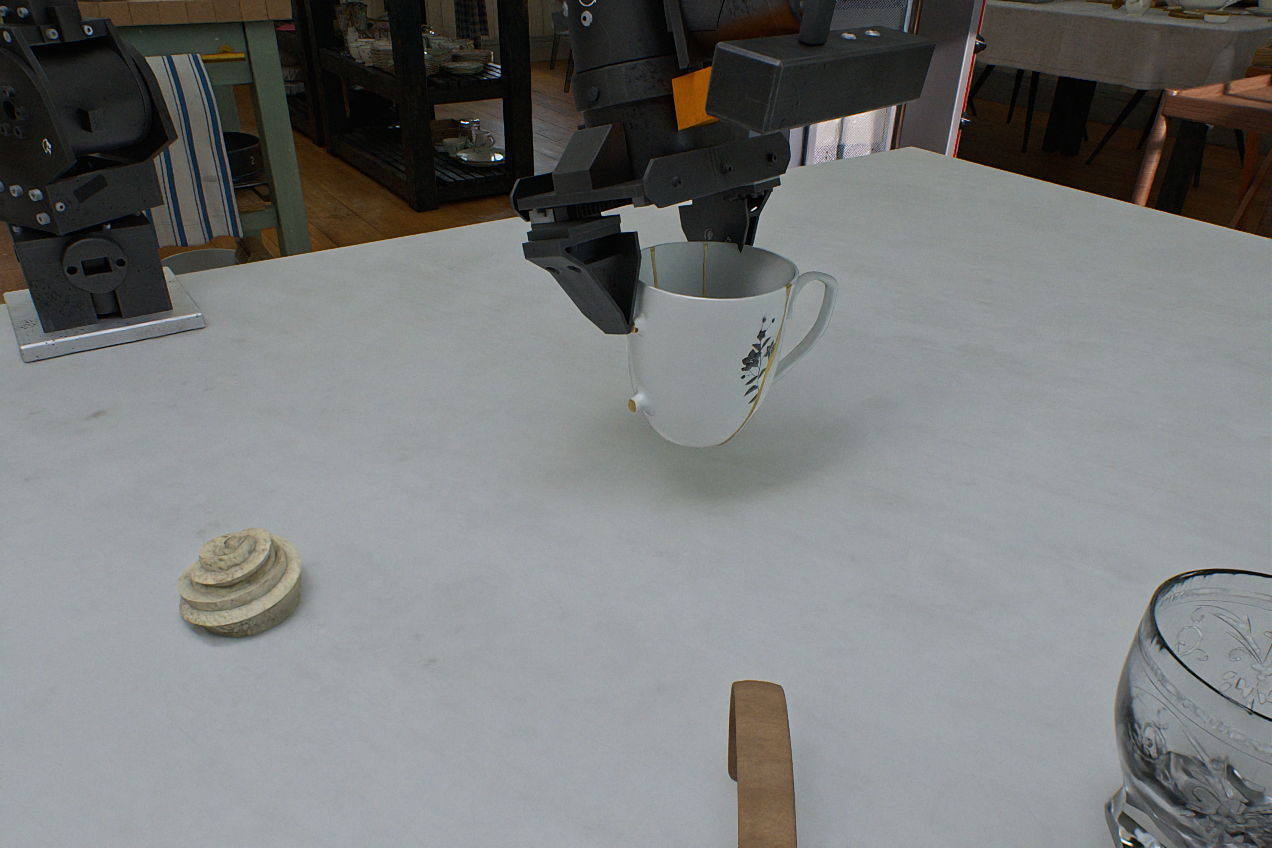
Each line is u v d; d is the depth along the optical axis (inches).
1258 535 20.04
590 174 16.30
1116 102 203.29
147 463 21.72
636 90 16.57
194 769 14.32
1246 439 23.55
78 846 13.20
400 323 28.86
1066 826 13.72
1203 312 30.63
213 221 76.83
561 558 18.89
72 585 17.97
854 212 39.66
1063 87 177.72
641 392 18.53
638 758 14.60
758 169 17.82
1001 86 224.47
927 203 40.94
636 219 38.36
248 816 13.62
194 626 17.03
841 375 26.28
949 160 47.51
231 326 28.42
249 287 31.16
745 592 18.08
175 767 14.35
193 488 20.86
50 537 19.25
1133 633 17.31
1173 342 28.56
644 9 16.32
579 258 16.84
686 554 19.08
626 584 18.22
